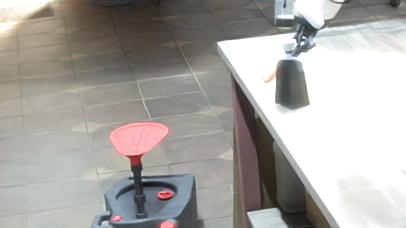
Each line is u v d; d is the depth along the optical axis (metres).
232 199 4.446
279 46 3.634
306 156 2.781
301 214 3.797
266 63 3.481
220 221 4.271
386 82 3.238
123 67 6.143
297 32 3.062
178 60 6.178
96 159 4.947
